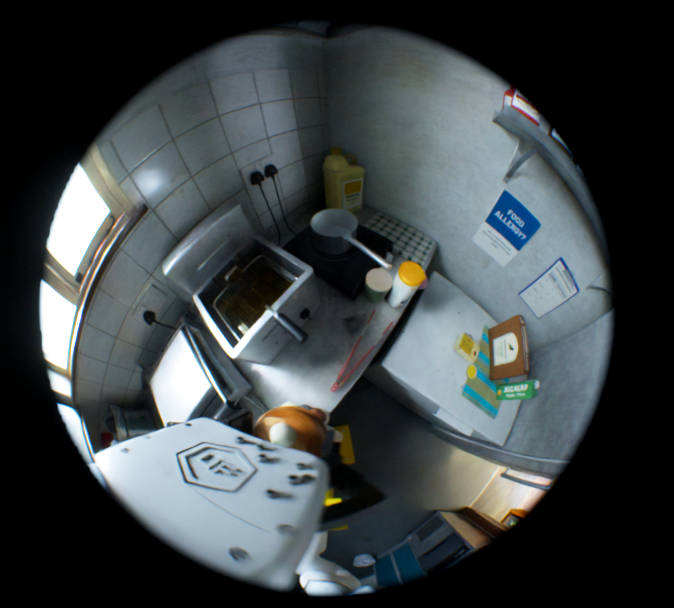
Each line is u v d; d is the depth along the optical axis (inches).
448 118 7.29
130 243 8.34
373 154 20.10
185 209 12.84
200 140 8.03
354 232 19.82
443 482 27.44
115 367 9.41
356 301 21.78
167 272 10.51
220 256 15.17
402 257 24.44
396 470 34.42
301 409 6.34
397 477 32.95
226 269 16.40
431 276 25.12
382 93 8.69
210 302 16.75
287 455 2.59
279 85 7.13
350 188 23.73
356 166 21.38
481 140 6.72
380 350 29.15
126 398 11.34
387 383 30.03
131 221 6.80
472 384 17.05
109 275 6.85
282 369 18.74
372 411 44.91
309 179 25.79
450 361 19.17
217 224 12.63
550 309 10.55
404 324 22.60
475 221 17.22
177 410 10.33
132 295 11.06
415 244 25.29
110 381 8.06
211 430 2.66
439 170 15.42
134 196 5.91
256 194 20.12
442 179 16.30
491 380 16.55
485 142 6.50
